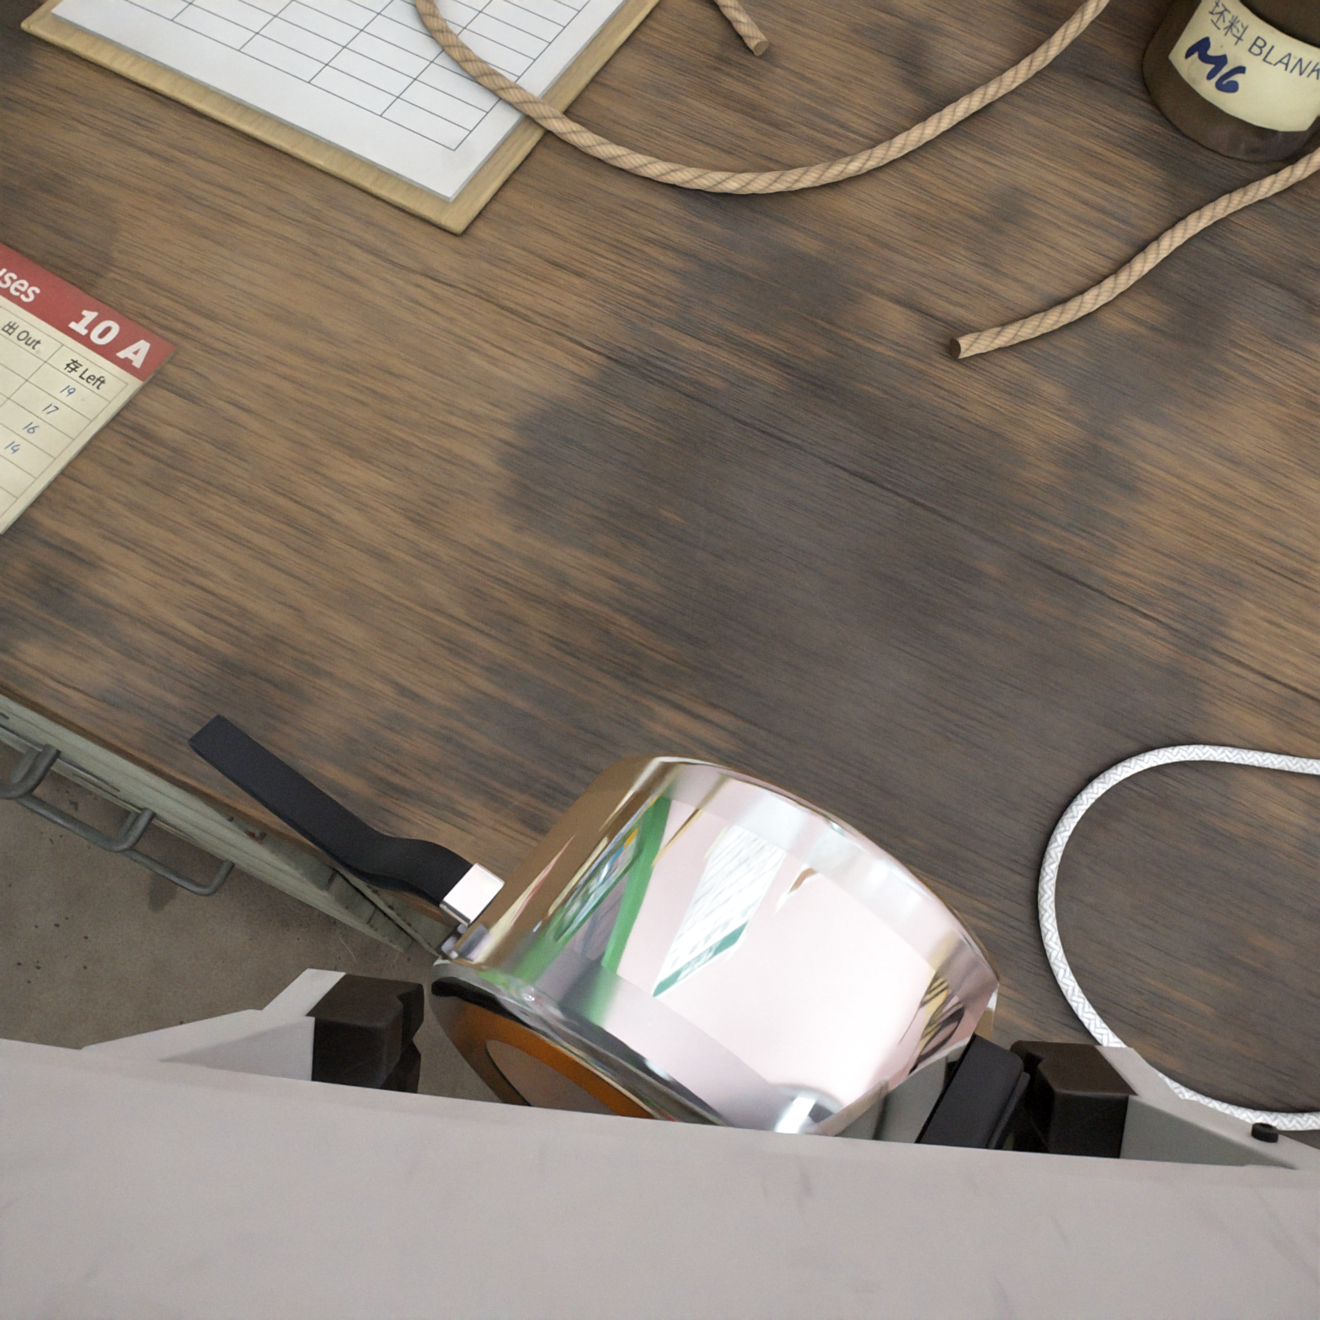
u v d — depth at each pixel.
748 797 0.123
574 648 0.333
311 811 0.191
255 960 1.088
